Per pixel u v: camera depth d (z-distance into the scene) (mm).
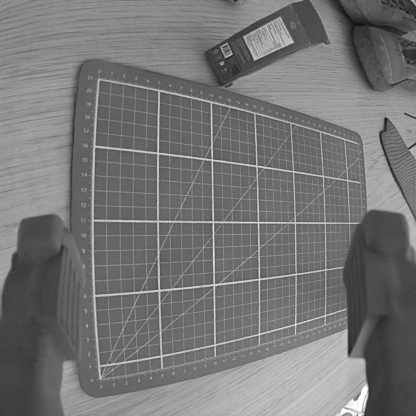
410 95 599
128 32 266
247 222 321
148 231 265
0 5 195
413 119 591
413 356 75
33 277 99
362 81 477
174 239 277
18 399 67
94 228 241
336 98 428
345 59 455
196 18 307
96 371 232
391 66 443
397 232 101
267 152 342
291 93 376
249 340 315
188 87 293
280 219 346
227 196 310
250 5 351
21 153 216
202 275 290
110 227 248
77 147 236
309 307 366
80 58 242
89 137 242
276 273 339
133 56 268
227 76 298
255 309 321
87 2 244
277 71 365
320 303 377
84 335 230
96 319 237
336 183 406
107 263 245
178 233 280
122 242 252
